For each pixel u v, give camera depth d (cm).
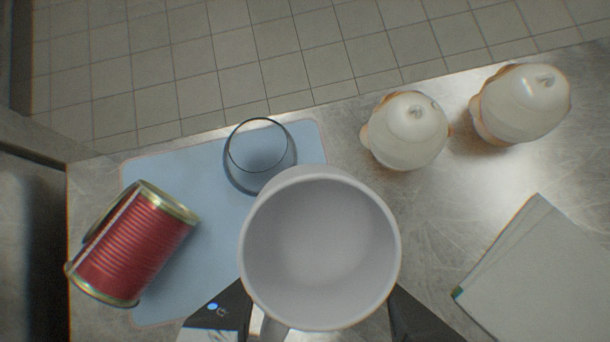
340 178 16.5
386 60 148.8
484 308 38.1
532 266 38.8
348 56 151.0
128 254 34.8
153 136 147.4
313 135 45.4
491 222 41.0
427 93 46.2
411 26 152.4
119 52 160.6
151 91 153.5
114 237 34.9
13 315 38.1
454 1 154.2
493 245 40.0
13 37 167.8
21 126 45.5
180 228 37.5
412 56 148.3
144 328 40.4
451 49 147.8
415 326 15.7
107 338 40.8
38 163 49.2
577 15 147.6
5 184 40.9
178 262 42.2
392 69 147.6
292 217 22.9
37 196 45.2
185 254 42.4
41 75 160.6
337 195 22.8
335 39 153.6
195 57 156.6
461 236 40.9
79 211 45.4
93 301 42.1
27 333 39.3
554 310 36.9
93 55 161.3
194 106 149.8
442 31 150.5
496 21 149.8
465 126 44.5
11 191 41.5
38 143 47.8
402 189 42.9
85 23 166.7
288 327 18.3
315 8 158.9
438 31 150.7
